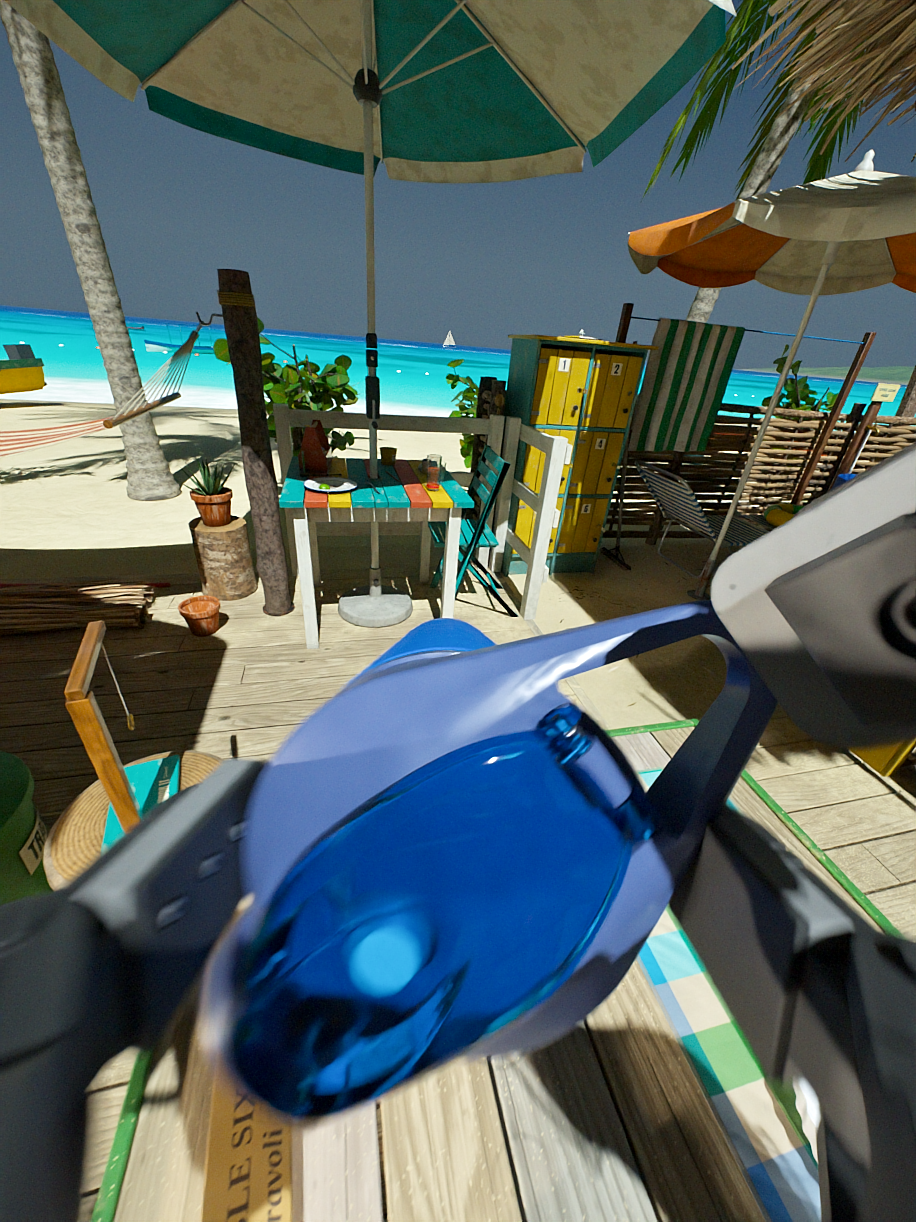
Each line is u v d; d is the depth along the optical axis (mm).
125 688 1911
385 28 1786
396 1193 368
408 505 1956
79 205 2971
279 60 1858
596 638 72
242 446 2056
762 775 1764
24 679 1913
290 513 2702
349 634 2382
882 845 1538
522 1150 392
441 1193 369
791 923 54
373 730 72
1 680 1898
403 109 2124
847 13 1410
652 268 2743
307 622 2169
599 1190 377
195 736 1719
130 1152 376
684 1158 395
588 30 1475
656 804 81
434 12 1684
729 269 2870
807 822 1594
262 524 2222
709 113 4776
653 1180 384
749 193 4050
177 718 1790
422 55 1849
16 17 2501
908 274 2586
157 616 2392
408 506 1959
